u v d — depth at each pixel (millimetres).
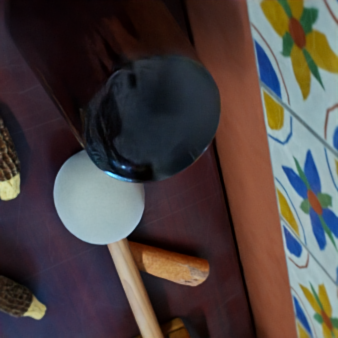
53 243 493
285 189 382
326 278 377
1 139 409
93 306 544
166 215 518
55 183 433
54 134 442
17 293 485
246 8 337
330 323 404
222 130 476
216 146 512
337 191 310
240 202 511
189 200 518
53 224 483
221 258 568
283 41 300
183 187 508
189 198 517
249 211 496
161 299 569
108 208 417
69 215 424
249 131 416
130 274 491
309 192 346
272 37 310
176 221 525
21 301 487
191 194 515
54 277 512
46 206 472
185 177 504
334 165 301
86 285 528
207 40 423
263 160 412
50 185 464
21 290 490
